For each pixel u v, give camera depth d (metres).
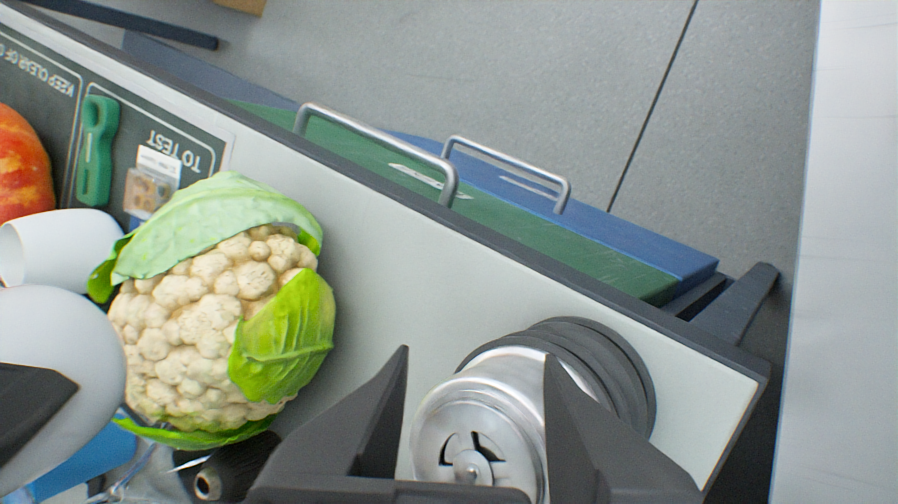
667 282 0.557
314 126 0.729
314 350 0.392
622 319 0.327
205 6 1.836
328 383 0.443
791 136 1.051
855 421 0.267
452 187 0.494
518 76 1.314
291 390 0.391
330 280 0.436
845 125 0.262
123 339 0.381
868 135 0.258
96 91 0.577
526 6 1.295
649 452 0.145
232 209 0.379
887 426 0.261
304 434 0.146
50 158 0.632
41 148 0.596
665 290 0.540
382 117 1.514
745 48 1.080
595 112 1.231
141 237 0.370
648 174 1.184
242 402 0.387
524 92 1.309
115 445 0.556
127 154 0.556
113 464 0.558
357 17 1.534
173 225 0.370
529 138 1.310
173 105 0.515
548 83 1.280
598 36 1.218
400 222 0.400
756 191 1.087
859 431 0.267
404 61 1.468
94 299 0.408
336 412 0.157
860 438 0.267
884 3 0.253
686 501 0.129
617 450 0.145
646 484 0.132
